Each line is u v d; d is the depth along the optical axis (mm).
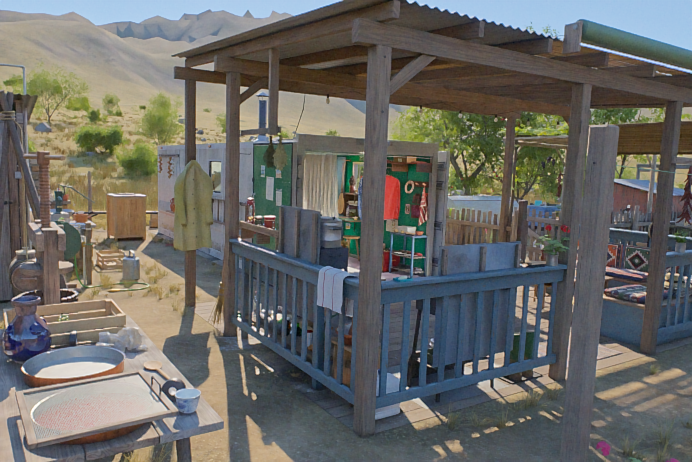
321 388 4040
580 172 4174
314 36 3635
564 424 2197
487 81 5749
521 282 4012
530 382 4305
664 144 4902
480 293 3800
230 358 4603
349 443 3257
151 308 6066
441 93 6218
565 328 4318
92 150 33955
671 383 4402
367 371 3290
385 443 3273
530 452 3229
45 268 3152
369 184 3161
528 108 7033
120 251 8657
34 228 3320
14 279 4023
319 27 3572
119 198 10849
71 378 2088
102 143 34607
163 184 12122
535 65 3777
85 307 2917
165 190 12011
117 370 2233
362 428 3326
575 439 2158
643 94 4529
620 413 3808
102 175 27216
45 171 3319
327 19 3487
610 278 6344
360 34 2991
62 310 2858
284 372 4326
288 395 3905
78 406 1931
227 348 4848
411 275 8196
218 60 4800
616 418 3726
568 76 3982
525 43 3782
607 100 6686
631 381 4413
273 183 7181
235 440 3244
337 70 5780
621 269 6910
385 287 3292
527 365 4171
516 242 4021
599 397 4070
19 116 5942
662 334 5229
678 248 5217
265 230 4600
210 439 3245
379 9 3033
